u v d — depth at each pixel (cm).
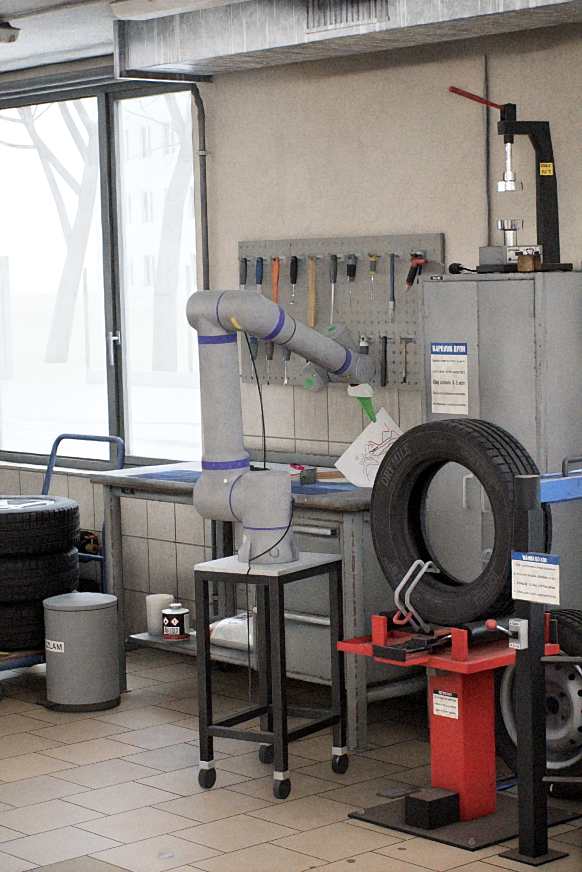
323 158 766.3
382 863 549.7
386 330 743.9
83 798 625.9
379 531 599.6
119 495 769.9
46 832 588.9
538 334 635.1
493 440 568.8
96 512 897.6
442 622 582.2
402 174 734.6
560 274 639.8
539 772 548.1
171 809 610.5
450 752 585.5
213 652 743.2
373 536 601.7
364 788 629.2
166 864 554.0
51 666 751.9
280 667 613.6
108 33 786.8
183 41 710.4
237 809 608.5
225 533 813.6
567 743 606.6
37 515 770.1
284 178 784.3
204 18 700.6
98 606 747.2
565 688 604.2
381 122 740.8
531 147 686.2
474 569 664.4
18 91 900.3
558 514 644.5
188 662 839.0
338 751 645.9
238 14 686.6
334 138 760.8
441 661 567.0
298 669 697.4
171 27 715.0
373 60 741.5
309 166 772.7
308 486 707.3
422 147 725.7
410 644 579.0
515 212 694.0
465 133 709.1
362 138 749.2
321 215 769.6
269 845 569.7
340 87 756.1
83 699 747.9
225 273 816.2
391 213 740.5
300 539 691.3
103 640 749.7
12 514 766.4
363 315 752.7
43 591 774.3
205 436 639.9
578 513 651.2
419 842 568.7
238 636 744.2
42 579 773.4
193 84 807.9
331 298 757.6
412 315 732.9
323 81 763.0
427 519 679.5
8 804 621.3
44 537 772.2
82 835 584.8
